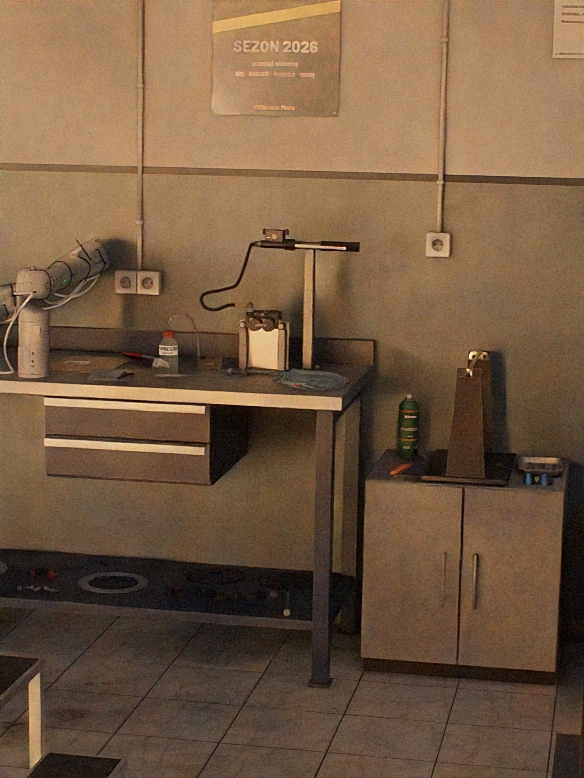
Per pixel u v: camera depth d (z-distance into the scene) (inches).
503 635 203.31
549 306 216.24
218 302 224.29
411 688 203.77
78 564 225.79
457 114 214.51
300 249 221.09
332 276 220.87
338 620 228.11
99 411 203.30
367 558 204.93
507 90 212.86
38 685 156.84
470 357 214.92
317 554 201.04
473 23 212.31
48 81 223.77
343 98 216.87
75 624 225.87
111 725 189.96
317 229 220.24
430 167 216.22
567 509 220.02
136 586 215.71
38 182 226.26
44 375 206.27
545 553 200.74
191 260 224.05
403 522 203.37
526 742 187.12
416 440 217.38
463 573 203.00
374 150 217.21
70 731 187.90
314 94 217.35
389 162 217.10
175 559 231.23
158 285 223.59
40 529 234.23
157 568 224.65
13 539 235.23
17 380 203.60
